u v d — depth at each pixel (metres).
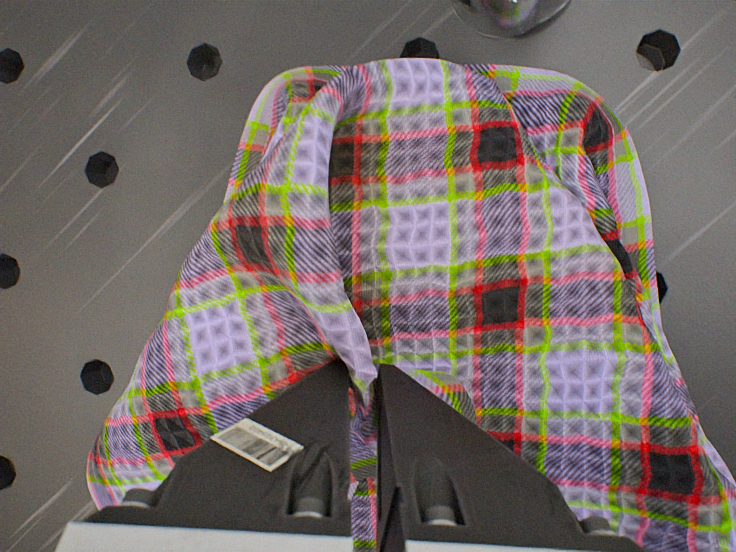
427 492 0.105
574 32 0.175
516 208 0.151
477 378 0.162
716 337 0.172
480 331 0.158
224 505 0.092
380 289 0.151
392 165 0.152
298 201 0.125
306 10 0.186
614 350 0.150
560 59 0.176
